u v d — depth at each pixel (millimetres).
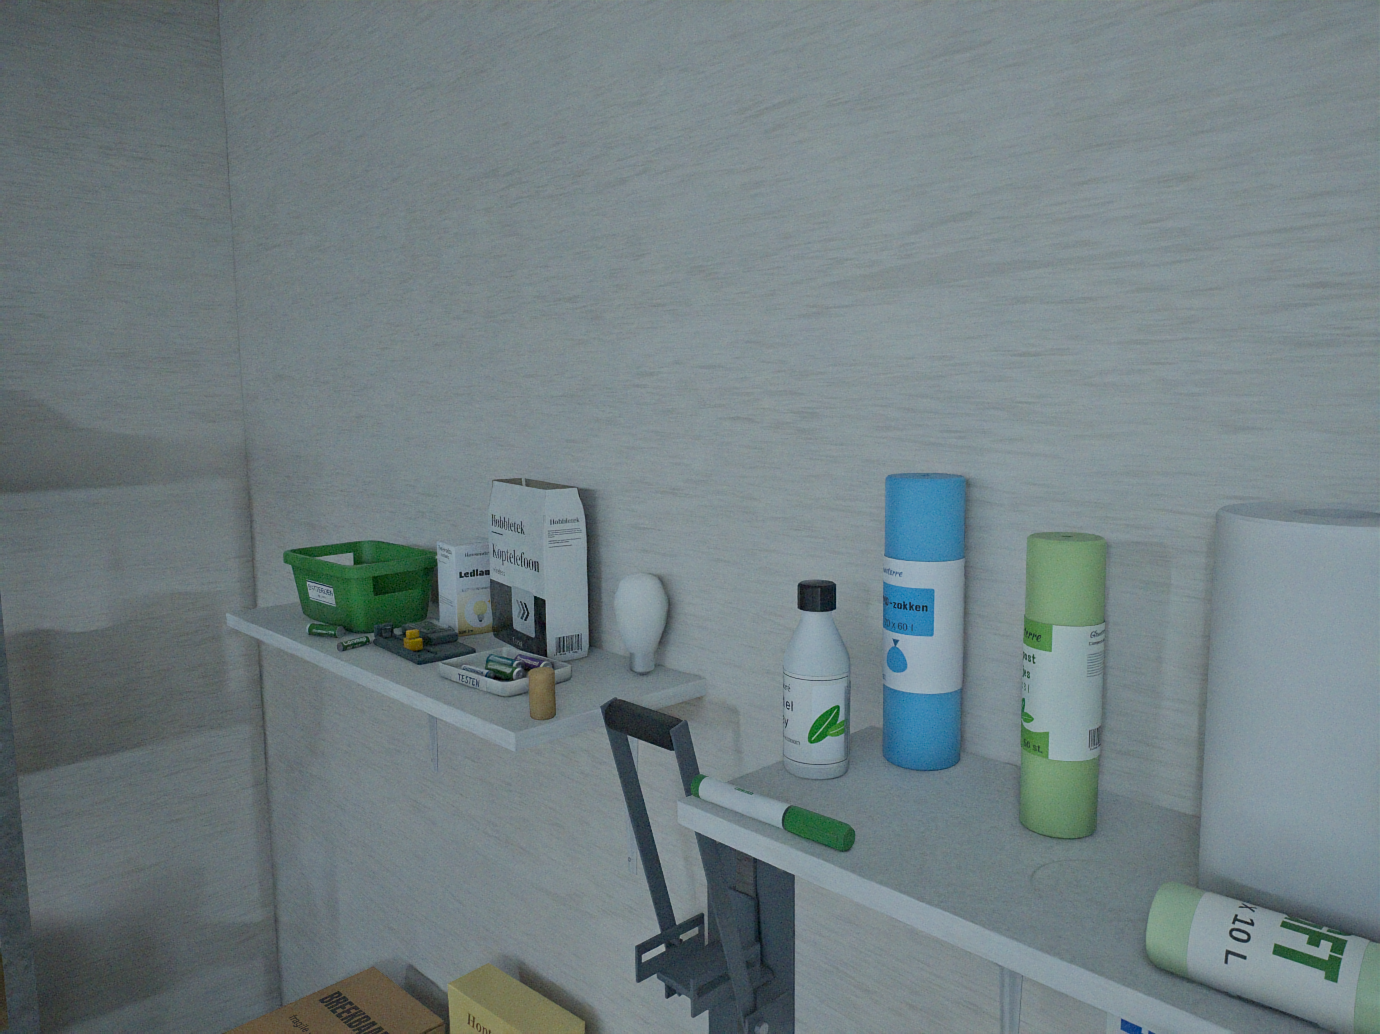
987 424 808
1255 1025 483
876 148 859
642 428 1108
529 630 1158
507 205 1253
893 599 801
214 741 1943
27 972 1401
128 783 1844
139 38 1763
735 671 1038
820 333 920
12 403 1677
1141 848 667
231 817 1976
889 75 844
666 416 1078
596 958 1259
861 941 949
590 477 1182
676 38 1018
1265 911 501
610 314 1130
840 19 874
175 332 1839
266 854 2030
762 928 1037
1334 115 620
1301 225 638
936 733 799
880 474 886
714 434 1029
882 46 846
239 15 1783
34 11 1656
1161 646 724
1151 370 712
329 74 1559
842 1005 973
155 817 1881
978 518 821
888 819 716
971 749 845
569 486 1155
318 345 1672
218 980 1984
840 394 910
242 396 1929
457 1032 1301
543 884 1330
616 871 1213
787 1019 1013
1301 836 522
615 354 1129
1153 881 623
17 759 1722
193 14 1818
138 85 1767
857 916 950
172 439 1850
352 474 1625
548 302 1210
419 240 1411
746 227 973
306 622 1345
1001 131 777
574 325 1178
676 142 1031
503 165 1251
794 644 789
